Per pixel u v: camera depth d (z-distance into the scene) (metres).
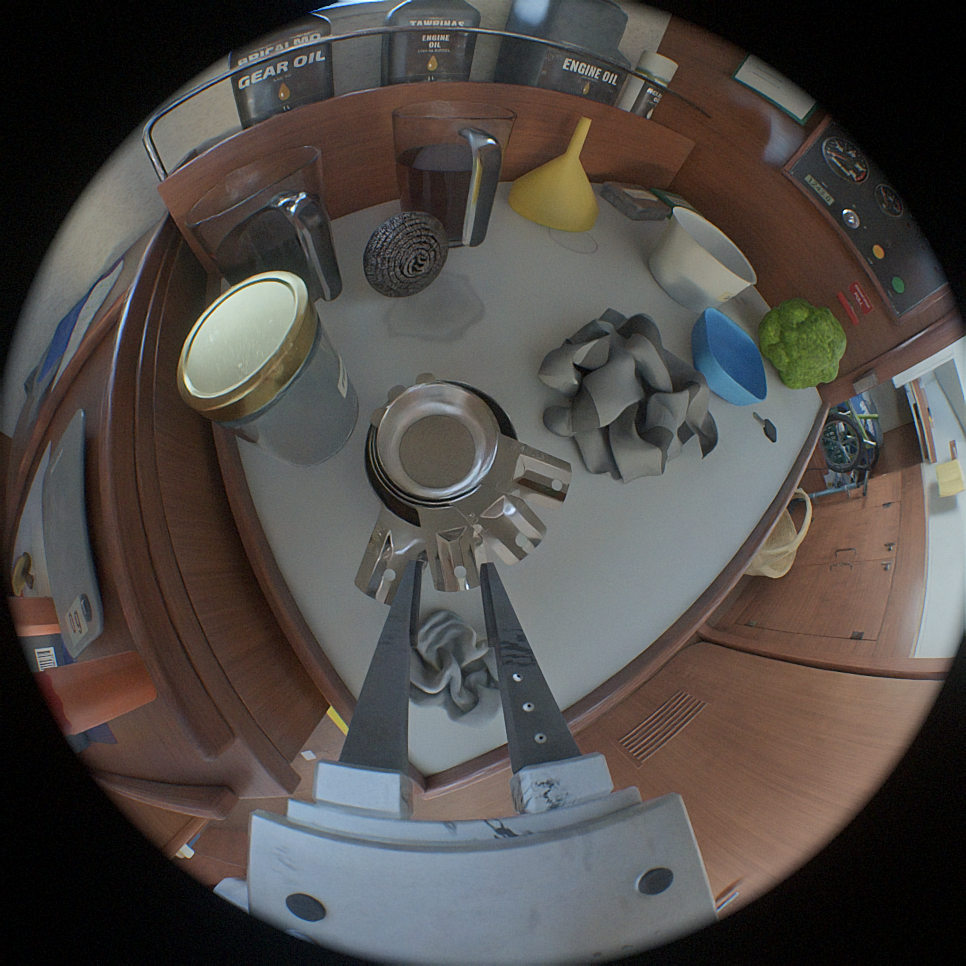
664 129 0.212
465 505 0.152
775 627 0.789
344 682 0.171
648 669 0.185
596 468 0.221
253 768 0.073
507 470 0.158
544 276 0.264
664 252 0.255
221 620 0.123
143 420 0.105
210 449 0.189
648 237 0.322
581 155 0.277
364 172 0.207
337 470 0.201
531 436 0.226
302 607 0.178
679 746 0.585
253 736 0.086
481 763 0.162
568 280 0.268
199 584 0.119
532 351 0.241
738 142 0.169
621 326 0.230
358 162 0.189
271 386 0.104
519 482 0.158
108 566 0.076
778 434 0.282
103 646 0.059
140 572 0.074
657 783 0.491
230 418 0.102
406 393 0.159
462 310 0.241
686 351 0.275
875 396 1.249
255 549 0.161
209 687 0.082
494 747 0.174
